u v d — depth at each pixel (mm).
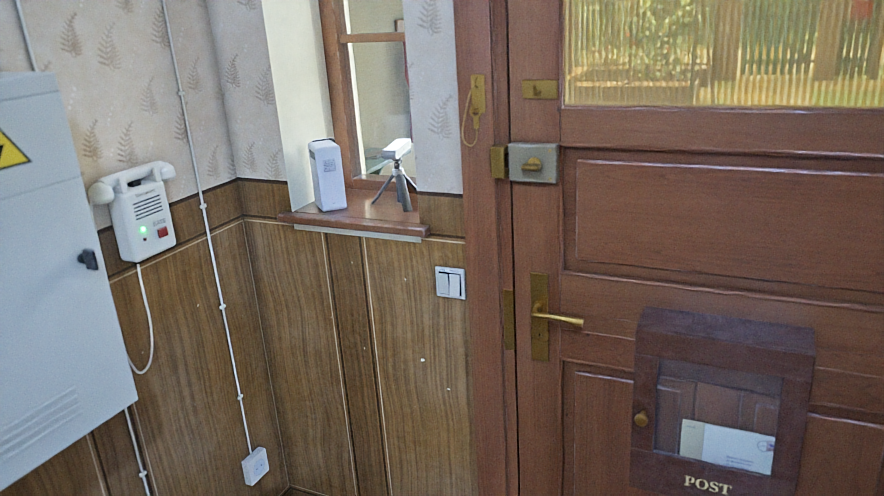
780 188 1360
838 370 1429
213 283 1914
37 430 1288
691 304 1514
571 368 1722
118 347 1438
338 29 1940
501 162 1551
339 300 1952
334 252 1898
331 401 2110
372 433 2082
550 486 1861
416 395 1953
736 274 1455
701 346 1413
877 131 1251
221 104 1873
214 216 1891
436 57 1568
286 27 1812
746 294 1454
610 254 1561
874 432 1447
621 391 1672
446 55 1556
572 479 1841
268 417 2197
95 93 1523
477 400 1835
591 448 1768
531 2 1435
